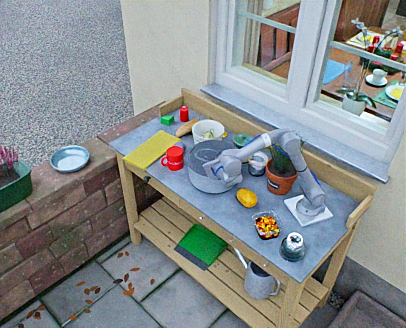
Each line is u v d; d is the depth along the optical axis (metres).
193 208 1.894
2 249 2.055
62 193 2.113
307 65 1.879
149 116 2.569
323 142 1.956
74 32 5.335
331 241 1.641
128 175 2.281
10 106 3.988
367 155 1.882
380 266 2.064
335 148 1.921
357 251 2.130
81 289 2.444
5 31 5.357
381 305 2.142
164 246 2.414
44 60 4.731
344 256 2.025
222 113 2.188
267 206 1.788
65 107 3.976
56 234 2.276
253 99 2.234
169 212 2.621
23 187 1.972
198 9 2.107
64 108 3.962
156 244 2.426
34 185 2.092
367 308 2.193
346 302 2.165
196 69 2.348
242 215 1.748
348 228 1.687
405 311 2.091
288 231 1.680
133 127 2.479
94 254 2.632
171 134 2.191
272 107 2.162
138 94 2.943
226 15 2.101
